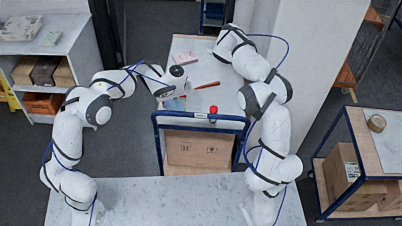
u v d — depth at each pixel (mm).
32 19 1929
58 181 1027
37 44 1887
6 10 2128
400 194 1655
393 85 3114
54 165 996
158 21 3690
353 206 1816
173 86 1298
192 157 1984
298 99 1757
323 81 1624
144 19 3714
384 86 3090
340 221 2054
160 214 1350
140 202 1384
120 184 1441
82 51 2086
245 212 1362
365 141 1522
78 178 1034
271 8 1445
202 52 1957
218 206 1389
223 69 1852
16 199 2052
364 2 1208
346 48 1427
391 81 3159
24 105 2368
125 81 1075
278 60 1535
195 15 3815
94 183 1065
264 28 1614
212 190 1443
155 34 3496
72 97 993
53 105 2371
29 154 2329
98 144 2437
